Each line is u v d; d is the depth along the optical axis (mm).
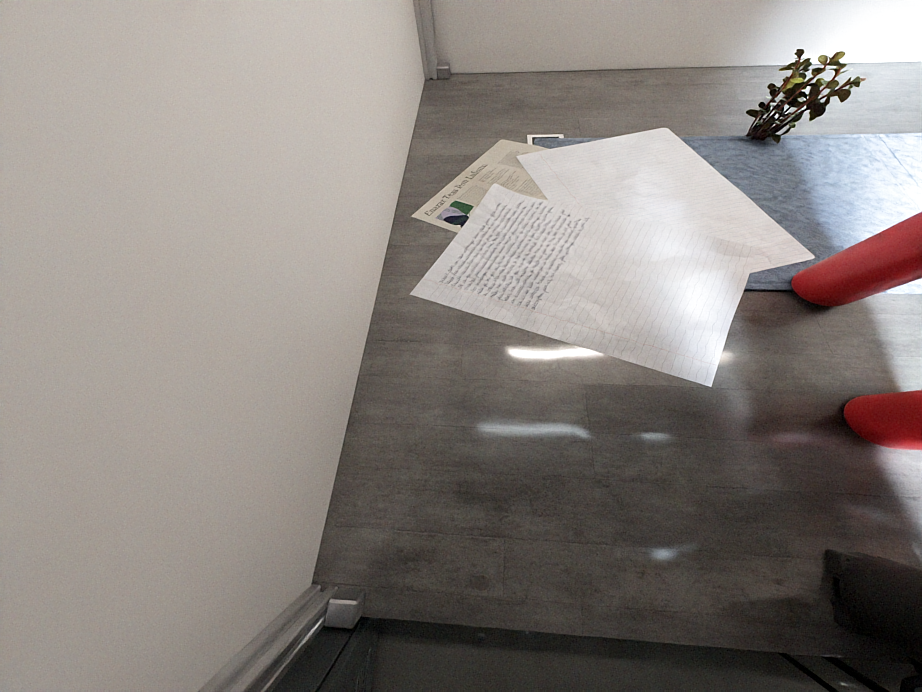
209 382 132
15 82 74
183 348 120
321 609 199
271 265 166
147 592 111
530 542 230
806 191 360
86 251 89
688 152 397
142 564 109
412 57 425
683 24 436
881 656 196
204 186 125
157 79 105
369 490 250
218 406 137
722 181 372
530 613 213
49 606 85
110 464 98
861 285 258
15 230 75
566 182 383
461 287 329
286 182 175
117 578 101
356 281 277
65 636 89
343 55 233
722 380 275
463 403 277
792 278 307
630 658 750
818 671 726
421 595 220
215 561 140
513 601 216
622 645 761
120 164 96
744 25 434
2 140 73
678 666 741
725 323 297
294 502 199
